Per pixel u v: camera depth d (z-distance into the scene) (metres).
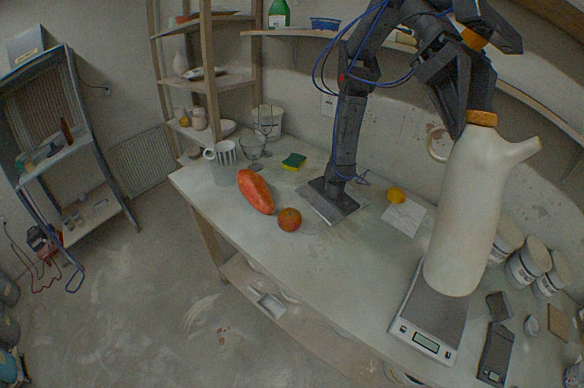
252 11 0.727
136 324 1.041
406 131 0.670
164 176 2.166
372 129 0.758
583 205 0.251
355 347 0.886
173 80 1.071
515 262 0.431
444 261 0.218
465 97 0.165
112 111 1.434
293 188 0.746
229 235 0.583
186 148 2.171
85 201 1.410
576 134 0.161
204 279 1.376
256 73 0.929
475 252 0.187
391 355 0.352
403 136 0.688
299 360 1.019
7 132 0.536
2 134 0.468
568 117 0.229
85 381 0.611
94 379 0.653
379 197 0.731
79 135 1.055
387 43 0.394
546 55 0.207
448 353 0.310
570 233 0.311
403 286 0.478
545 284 0.343
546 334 0.262
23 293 0.820
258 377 0.929
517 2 0.179
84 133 1.071
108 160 1.607
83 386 0.576
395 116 0.670
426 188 0.719
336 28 0.527
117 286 1.212
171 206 1.882
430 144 0.237
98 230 1.567
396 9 0.220
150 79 1.586
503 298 0.382
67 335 0.790
